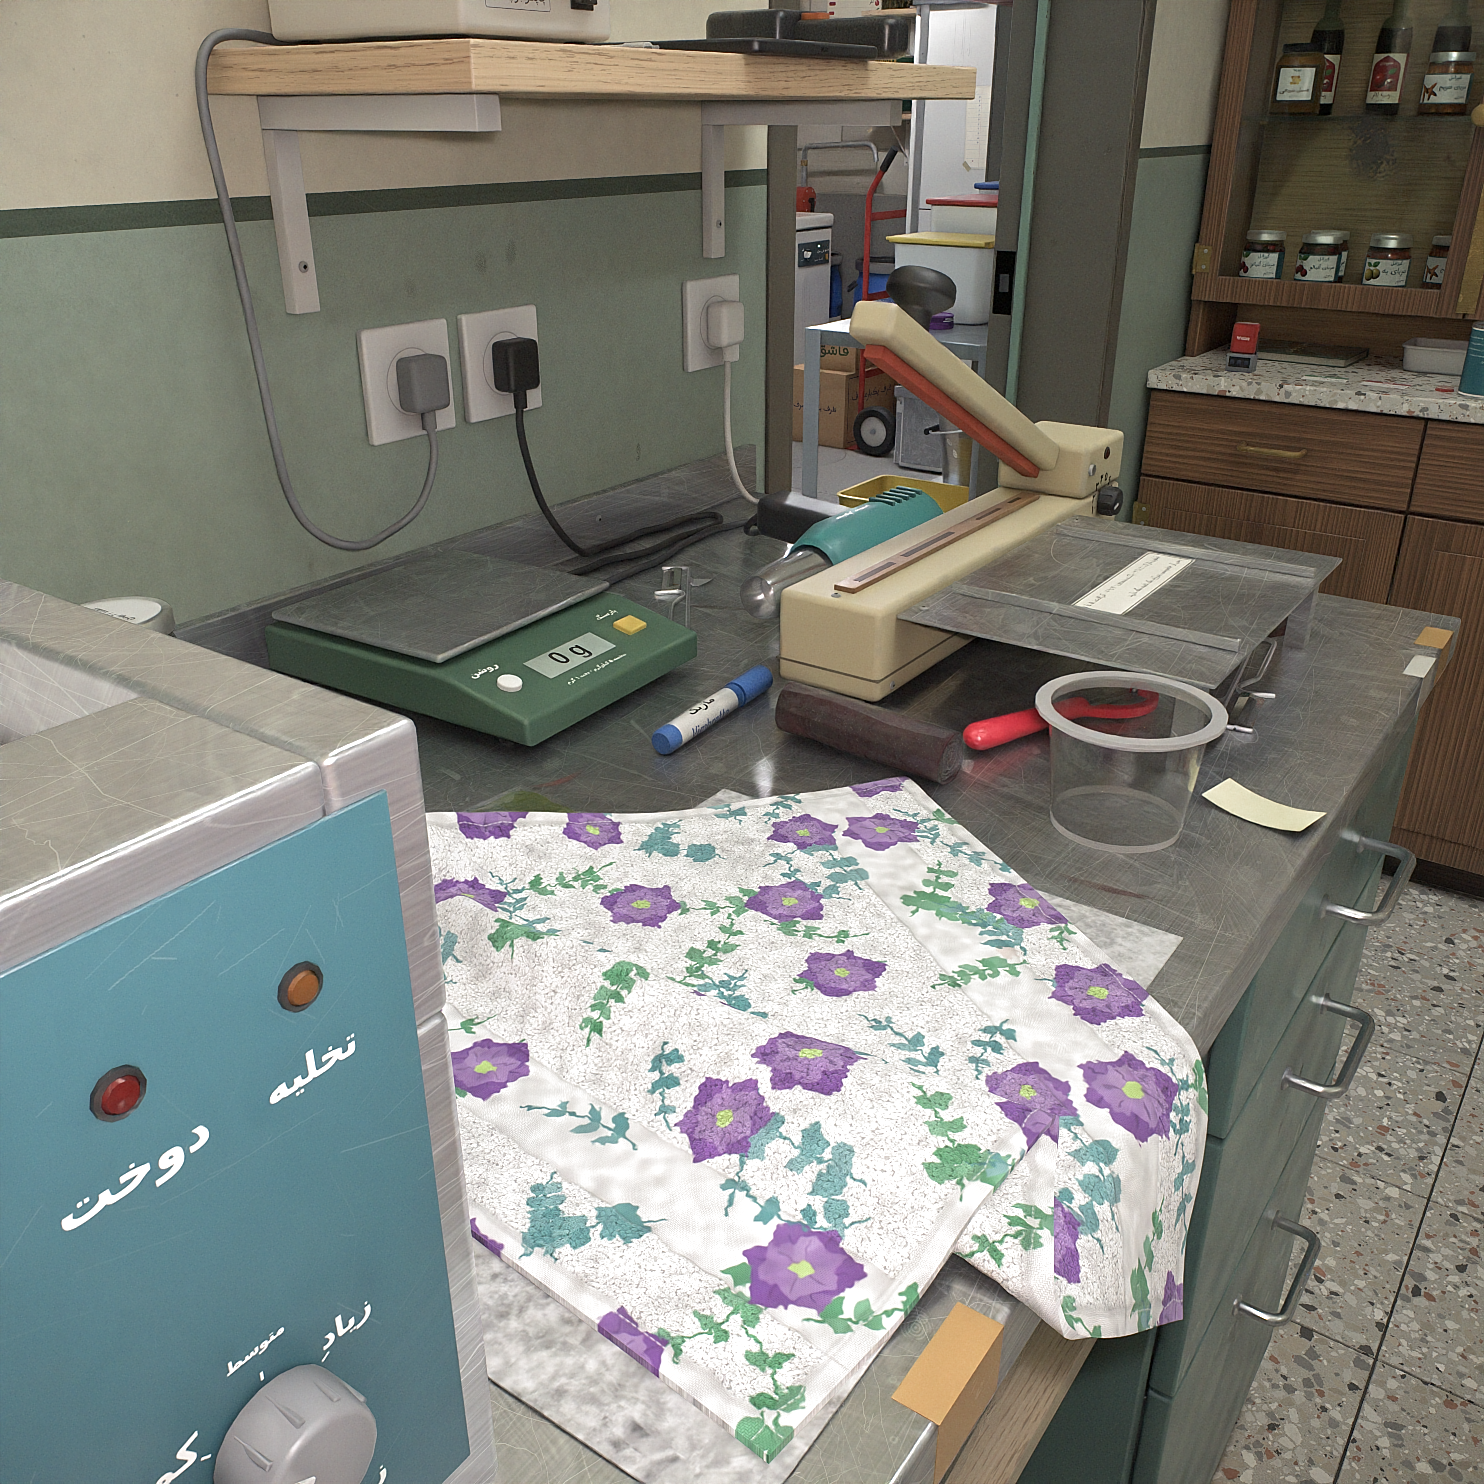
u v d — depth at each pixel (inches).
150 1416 10.53
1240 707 35.43
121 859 9.16
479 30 29.82
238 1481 11.03
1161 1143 21.27
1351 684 37.31
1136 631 33.63
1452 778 90.15
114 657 12.31
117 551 34.21
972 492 96.12
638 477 50.59
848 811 30.15
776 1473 15.60
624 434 49.31
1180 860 28.52
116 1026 9.38
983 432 39.39
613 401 48.36
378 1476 13.12
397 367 39.32
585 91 30.70
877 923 25.91
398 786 11.12
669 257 48.91
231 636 36.98
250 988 10.28
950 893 26.91
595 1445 15.93
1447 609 86.65
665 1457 15.79
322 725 10.94
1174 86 84.47
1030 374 88.77
